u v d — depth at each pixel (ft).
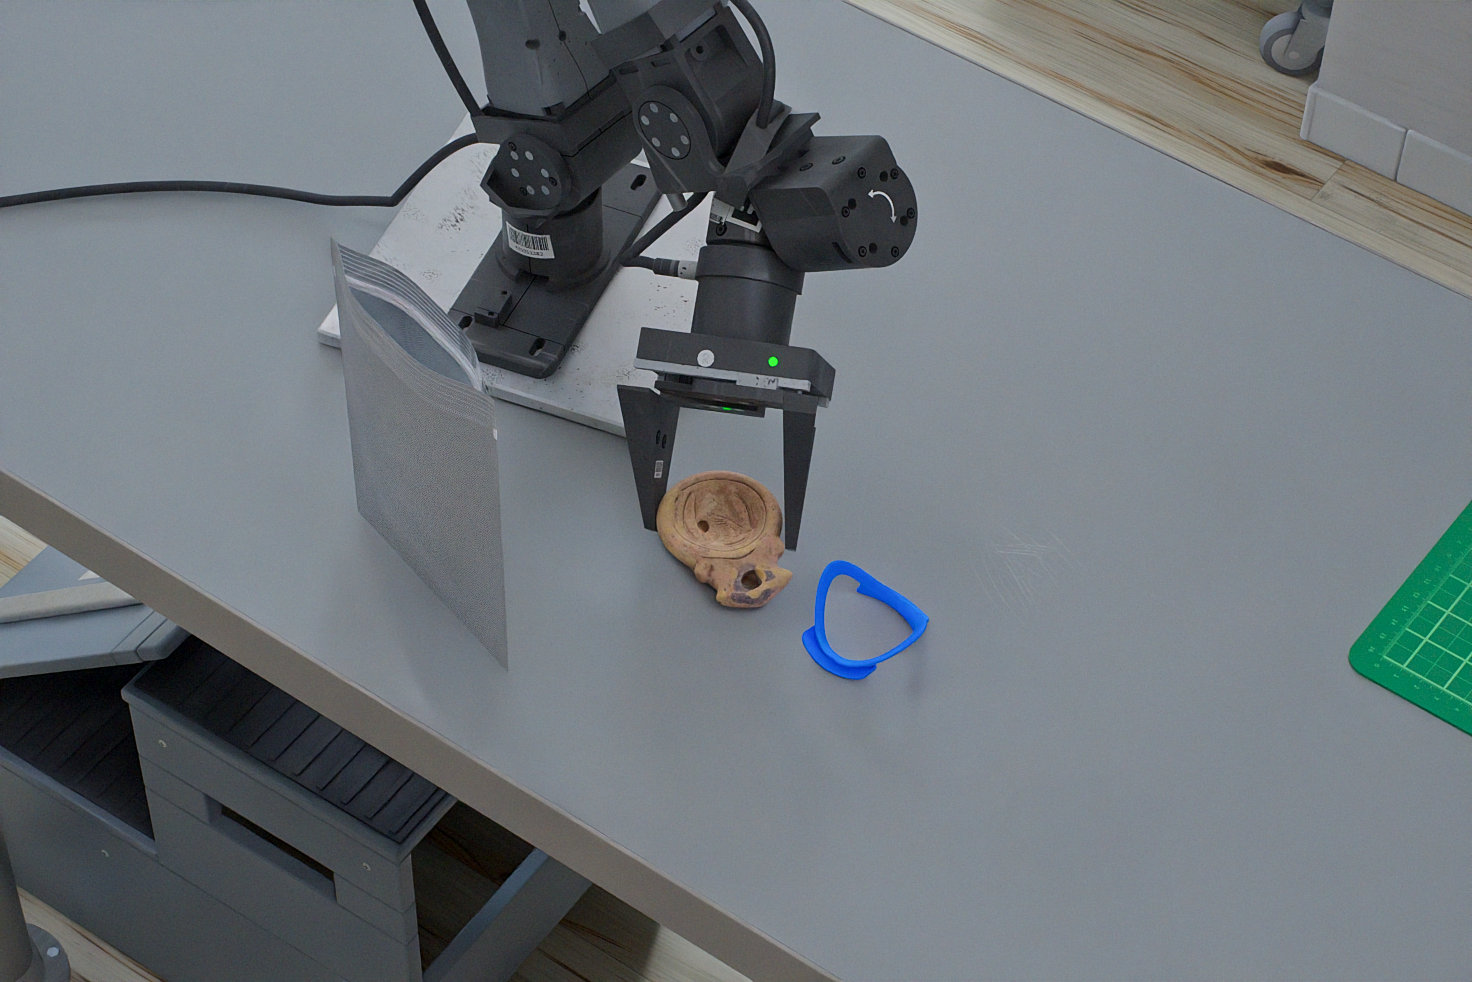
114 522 6.178
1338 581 6.148
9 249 6.662
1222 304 6.634
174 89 6.999
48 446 6.304
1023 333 6.566
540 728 5.875
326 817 7.579
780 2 7.236
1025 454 6.346
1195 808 5.788
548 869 8.315
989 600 6.098
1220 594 6.120
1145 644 6.036
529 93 6.133
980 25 11.498
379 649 5.988
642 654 5.993
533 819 5.824
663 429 6.101
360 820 7.547
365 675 5.946
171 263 6.646
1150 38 11.472
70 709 8.565
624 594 6.088
